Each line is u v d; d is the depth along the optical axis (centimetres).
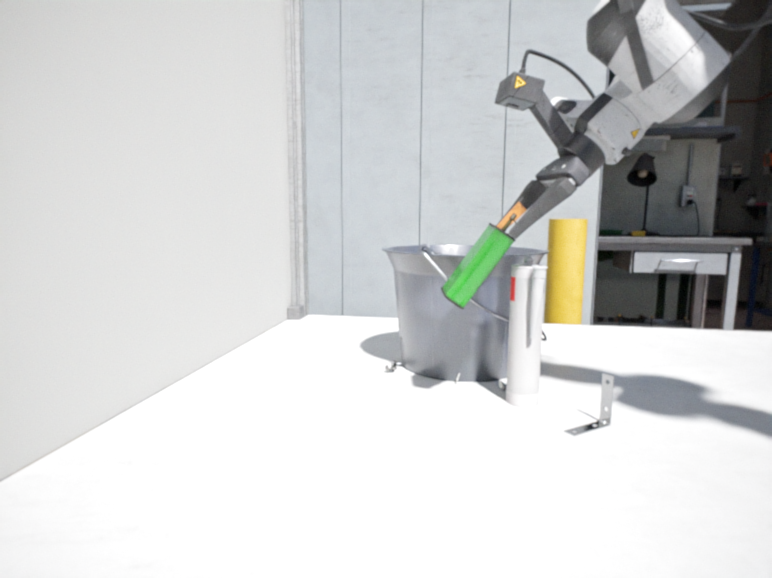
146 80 78.5
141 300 78.8
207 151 97.2
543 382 89.7
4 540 45.5
